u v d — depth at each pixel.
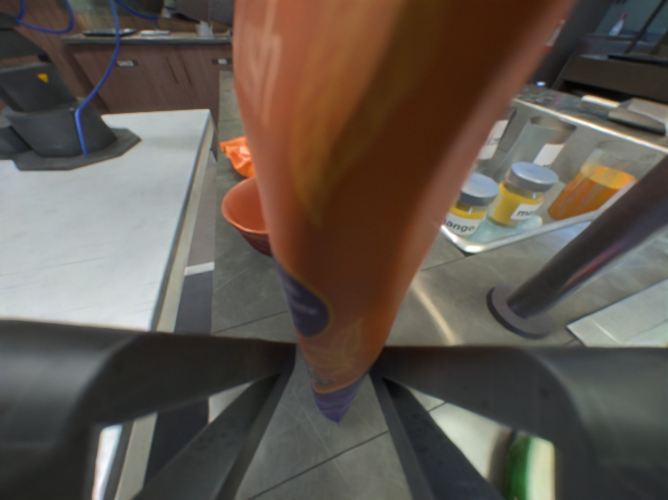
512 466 0.120
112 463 0.159
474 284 0.212
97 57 1.674
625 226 0.114
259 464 0.125
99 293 0.248
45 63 0.404
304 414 0.141
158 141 0.521
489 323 0.185
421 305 0.195
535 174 0.333
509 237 0.255
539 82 3.583
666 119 0.515
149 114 0.643
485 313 0.192
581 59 1.517
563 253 0.145
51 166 0.413
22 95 0.385
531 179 0.323
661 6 1.402
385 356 0.072
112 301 0.242
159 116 0.634
